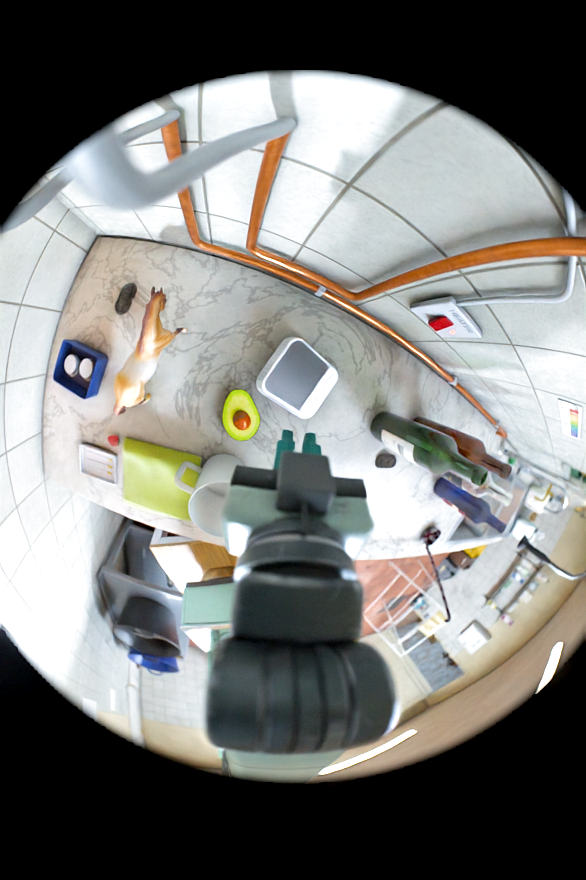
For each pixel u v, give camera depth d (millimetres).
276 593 84
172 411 412
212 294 371
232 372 424
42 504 320
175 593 888
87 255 248
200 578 624
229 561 629
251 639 69
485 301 170
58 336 281
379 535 660
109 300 307
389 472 591
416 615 3399
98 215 158
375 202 128
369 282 294
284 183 133
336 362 471
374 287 273
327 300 435
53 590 272
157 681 1073
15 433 206
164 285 338
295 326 430
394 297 304
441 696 1094
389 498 621
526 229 53
